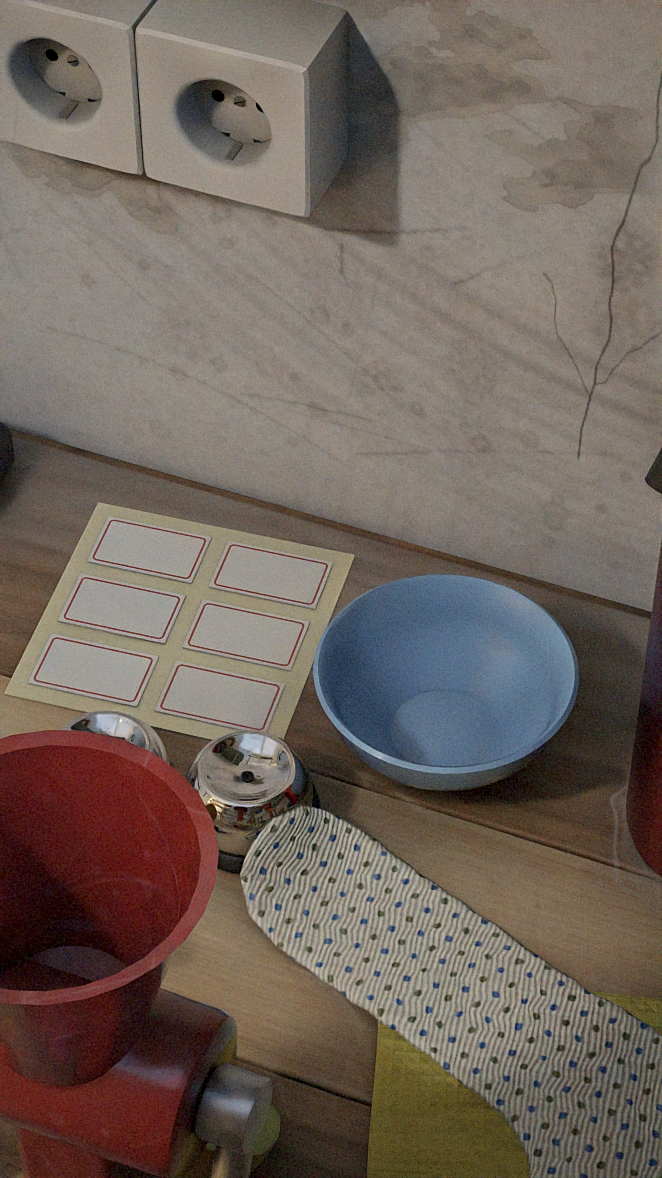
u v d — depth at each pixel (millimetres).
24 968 769
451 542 1157
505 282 1036
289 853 1020
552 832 1045
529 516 1126
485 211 1014
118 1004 702
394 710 1081
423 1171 935
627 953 1004
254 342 1116
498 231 1019
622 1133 941
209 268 1095
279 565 1147
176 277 1106
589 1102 950
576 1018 976
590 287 1021
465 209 1017
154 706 1091
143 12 970
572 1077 958
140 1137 748
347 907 1014
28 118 1014
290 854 1021
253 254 1079
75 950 776
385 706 1079
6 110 1016
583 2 928
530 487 1113
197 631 1119
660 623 939
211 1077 760
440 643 1091
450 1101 955
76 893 765
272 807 1014
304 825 1022
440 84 978
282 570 1145
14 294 1153
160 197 1077
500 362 1068
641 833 1018
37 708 1091
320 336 1098
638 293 1014
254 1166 910
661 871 1016
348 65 988
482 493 1127
